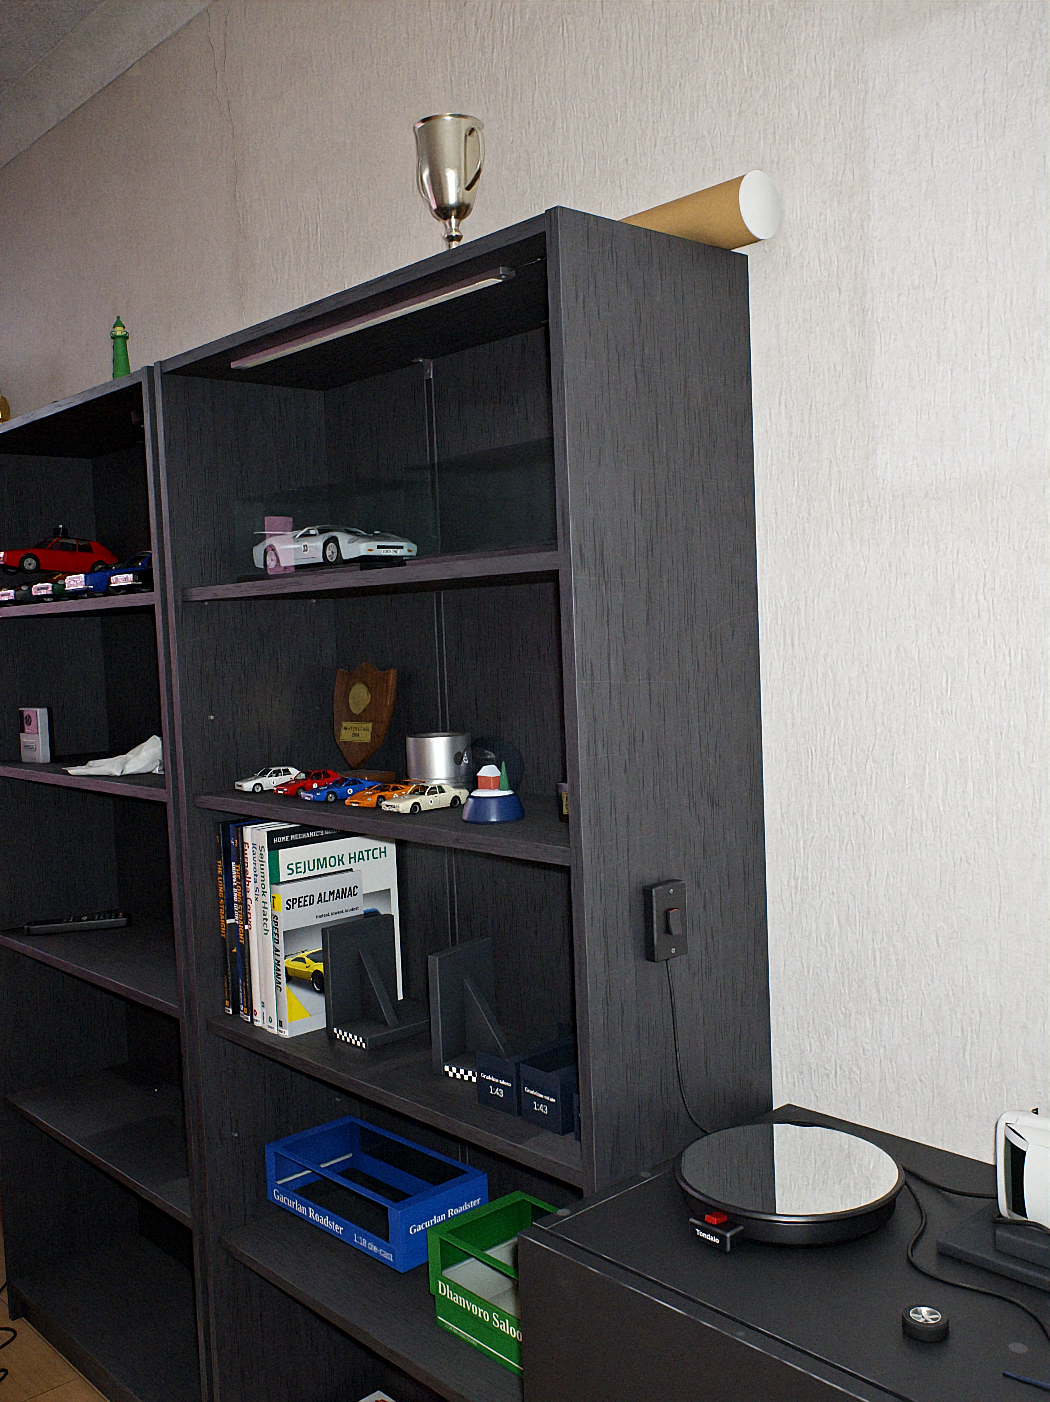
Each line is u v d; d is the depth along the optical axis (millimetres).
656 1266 1054
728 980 1354
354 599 1901
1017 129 1132
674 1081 1298
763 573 1370
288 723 1893
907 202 1215
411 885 1848
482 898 1731
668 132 1421
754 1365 936
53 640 2486
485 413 1655
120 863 2564
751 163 1343
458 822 1425
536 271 1318
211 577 1804
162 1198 1959
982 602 1188
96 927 2392
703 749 1319
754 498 1368
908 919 1270
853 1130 1314
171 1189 1990
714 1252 1073
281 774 1815
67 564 2382
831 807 1328
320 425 1920
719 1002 1344
